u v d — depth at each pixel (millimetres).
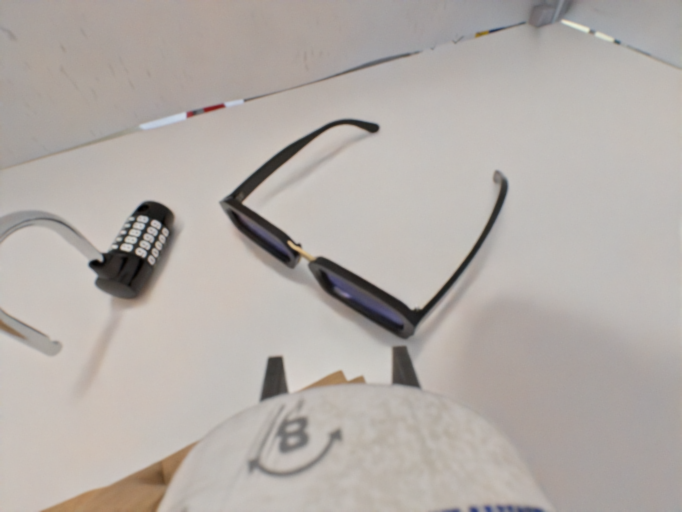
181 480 59
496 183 240
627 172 251
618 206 231
